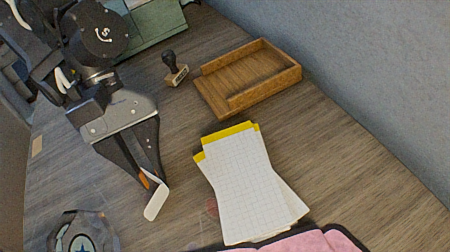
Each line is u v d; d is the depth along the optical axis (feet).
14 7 0.897
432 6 0.679
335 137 1.289
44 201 1.473
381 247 0.909
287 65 1.641
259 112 1.517
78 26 0.832
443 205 0.924
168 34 2.313
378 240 0.930
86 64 0.975
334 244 0.964
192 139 1.508
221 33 2.188
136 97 1.124
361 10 0.994
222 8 2.551
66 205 1.414
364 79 1.207
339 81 1.417
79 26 0.831
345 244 0.952
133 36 2.186
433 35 0.733
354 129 1.289
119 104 1.115
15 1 0.889
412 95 0.958
